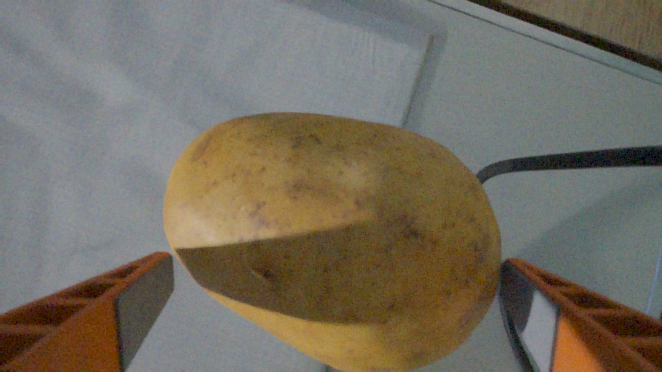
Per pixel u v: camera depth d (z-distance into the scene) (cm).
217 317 27.5
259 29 30.1
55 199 27.7
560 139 30.9
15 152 27.9
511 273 13.6
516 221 29.9
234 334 27.4
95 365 10.1
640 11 34.9
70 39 29.0
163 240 27.8
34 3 29.2
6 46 28.7
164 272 13.8
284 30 30.2
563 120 31.1
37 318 10.2
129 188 28.1
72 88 28.6
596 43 35.1
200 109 29.1
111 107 28.7
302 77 29.9
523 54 31.5
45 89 28.5
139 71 29.1
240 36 29.9
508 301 13.8
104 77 28.9
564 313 10.7
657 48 34.6
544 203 30.2
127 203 28.0
